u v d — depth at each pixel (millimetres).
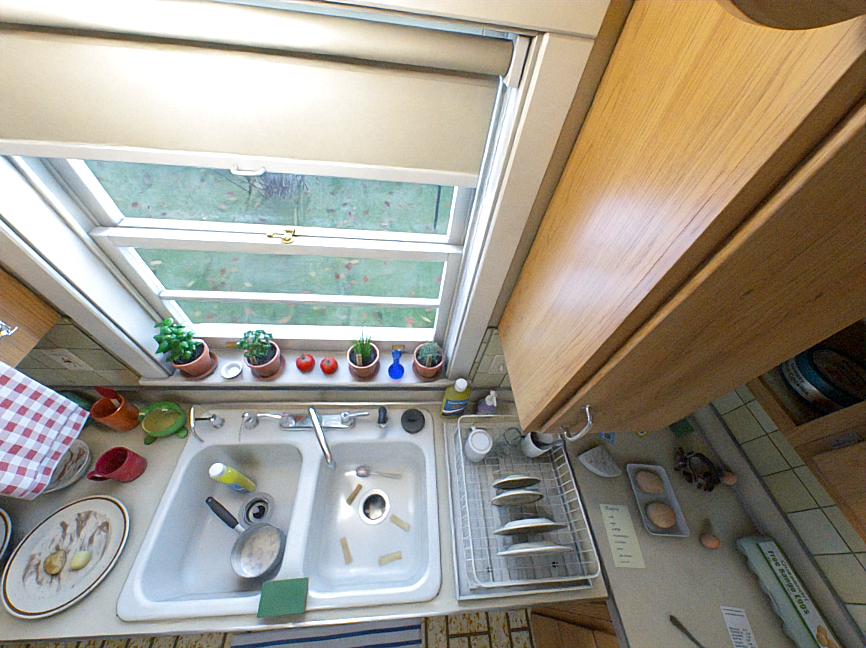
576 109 465
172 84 457
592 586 862
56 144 502
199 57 435
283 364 1037
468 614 1478
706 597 886
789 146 225
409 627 1424
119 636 715
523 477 880
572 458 1112
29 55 420
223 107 484
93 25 379
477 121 520
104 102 468
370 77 466
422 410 1158
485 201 625
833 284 325
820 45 201
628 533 974
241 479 1000
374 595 808
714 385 510
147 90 460
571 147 508
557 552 919
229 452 1062
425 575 848
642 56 358
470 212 741
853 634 791
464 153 560
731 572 932
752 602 888
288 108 490
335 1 353
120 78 447
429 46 413
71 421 740
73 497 878
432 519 934
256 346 944
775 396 771
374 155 554
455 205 732
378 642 1381
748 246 278
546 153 498
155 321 903
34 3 357
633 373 459
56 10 363
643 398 535
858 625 790
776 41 226
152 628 731
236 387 1045
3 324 595
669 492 1060
